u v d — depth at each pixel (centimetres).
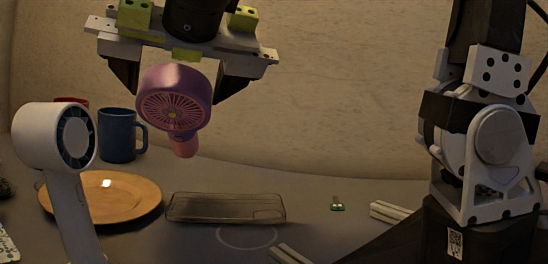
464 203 18.7
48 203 22.4
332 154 55.1
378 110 55.8
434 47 56.8
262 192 43.9
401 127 54.6
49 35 70.1
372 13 59.5
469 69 21.0
